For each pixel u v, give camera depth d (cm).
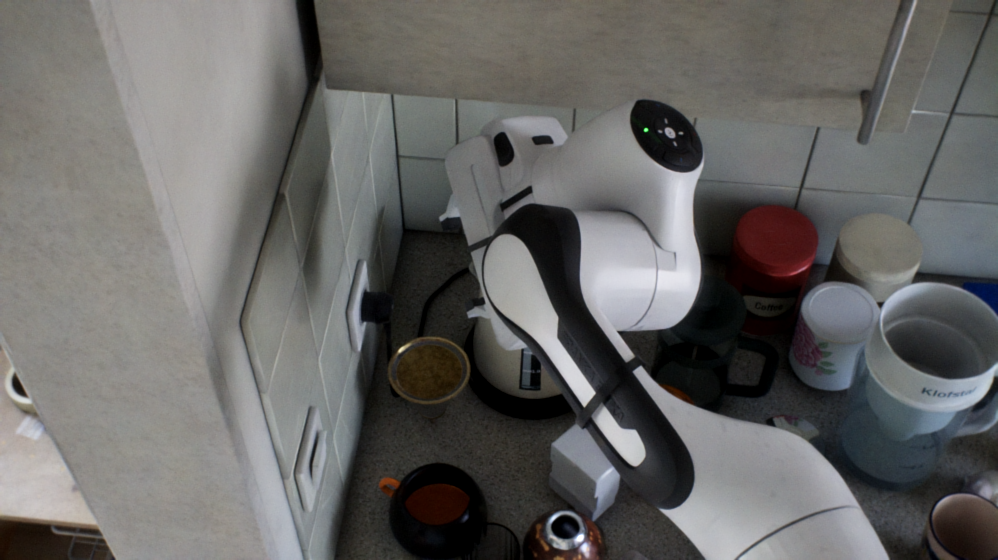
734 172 163.9
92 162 76.4
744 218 162.1
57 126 74.2
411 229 180.4
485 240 114.1
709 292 147.0
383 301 145.5
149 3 75.2
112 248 83.0
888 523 151.9
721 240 174.7
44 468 175.4
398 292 173.9
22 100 72.8
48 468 175.4
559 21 107.8
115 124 73.5
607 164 97.7
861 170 161.0
